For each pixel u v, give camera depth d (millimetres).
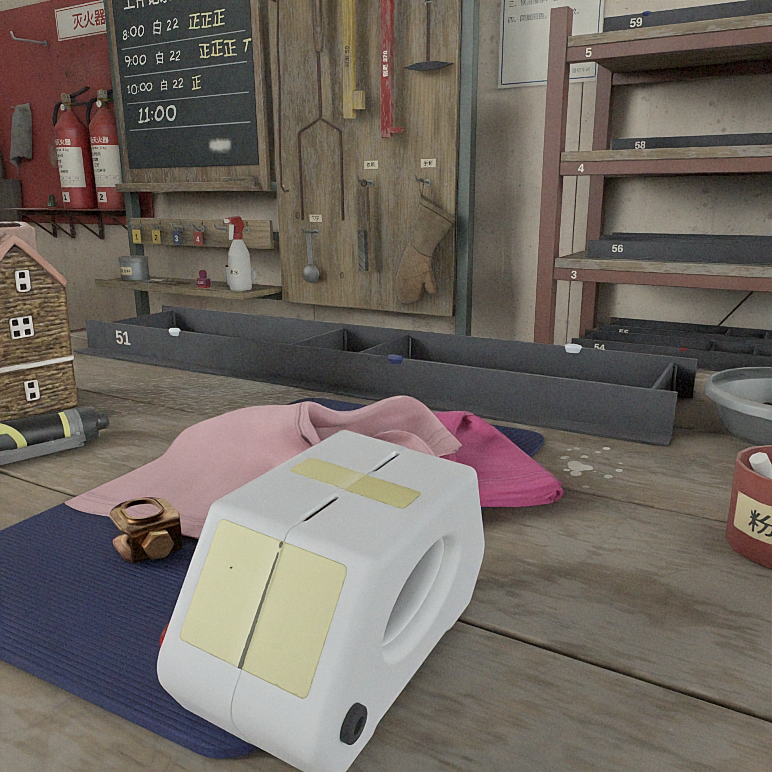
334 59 2161
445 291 2159
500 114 2130
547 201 1641
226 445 505
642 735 264
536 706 279
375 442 320
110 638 315
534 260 2186
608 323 2117
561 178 1636
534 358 753
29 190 3329
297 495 265
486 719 273
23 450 533
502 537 415
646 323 1986
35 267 615
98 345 906
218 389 729
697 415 635
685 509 449
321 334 827
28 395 635
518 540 411
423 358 821
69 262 3335
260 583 240
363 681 238
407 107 2077
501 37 2067
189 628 245
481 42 2107
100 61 2894
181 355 835
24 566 377
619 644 317
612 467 518
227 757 253
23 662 300
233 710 234
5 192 3332
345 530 244
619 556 393
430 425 491
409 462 303
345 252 2310
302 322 897
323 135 2245
